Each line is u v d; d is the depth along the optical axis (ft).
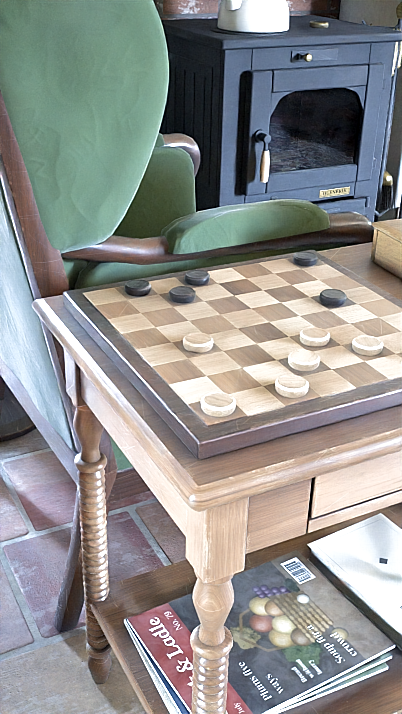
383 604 3.701
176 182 5.384
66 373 3.331
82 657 4.245
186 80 7.820
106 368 2.706
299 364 2.574
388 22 9.336
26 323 3.870
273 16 7.314
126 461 4.036
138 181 3.331
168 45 8.041
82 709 3.968
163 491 2.640
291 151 8.757
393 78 8.805
